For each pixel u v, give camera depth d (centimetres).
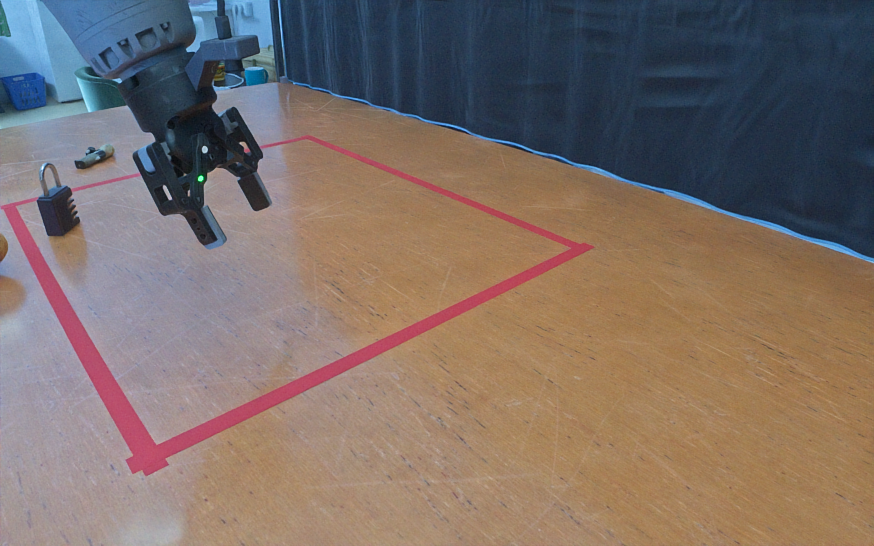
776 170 79.3
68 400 46.4
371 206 85.2
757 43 74.9
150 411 45.8
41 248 71.0
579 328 58.2
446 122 126.6
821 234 77.3
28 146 111.2
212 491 39.0
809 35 70.4
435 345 55.2
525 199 89.0
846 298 64.3
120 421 44.6
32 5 497.5
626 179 97.0
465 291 64.2
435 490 39.9
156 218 80.0
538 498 39.5
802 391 49.7
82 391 47.5
